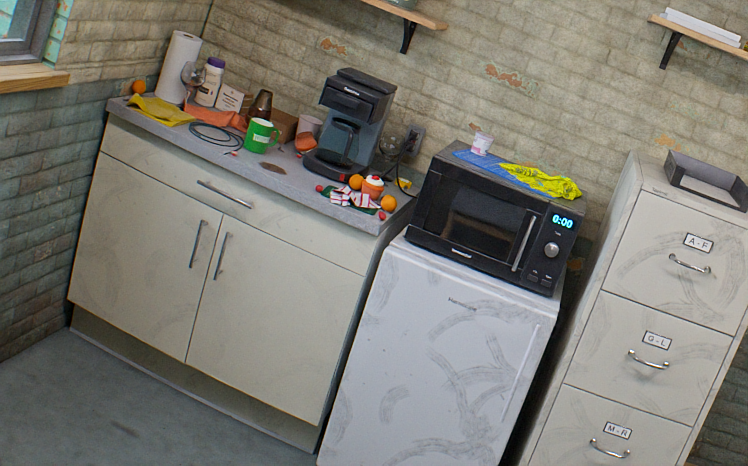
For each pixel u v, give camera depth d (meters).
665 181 2.565
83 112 2.270
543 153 3.021
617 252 2.412
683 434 2.450
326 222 2.444
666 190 2.409
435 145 3.000
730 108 3.037
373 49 2.975
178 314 2.438
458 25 2.985
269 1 2.950
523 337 2.430
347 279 2.455
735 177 2.876
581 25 3.001
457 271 2.477
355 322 2.551
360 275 2.457
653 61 3.018
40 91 2.004
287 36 2.961
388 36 2.975
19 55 1.963
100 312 2.426
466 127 3.004
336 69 2.973
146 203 2.416
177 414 2.380
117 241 2.418
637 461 2.449
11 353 2.147
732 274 2.429
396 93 2.986
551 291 2.532
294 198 2.406
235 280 2.441
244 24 2.948
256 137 2.537
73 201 2.354
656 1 3.008
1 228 1.964
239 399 2.525
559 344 2.754
